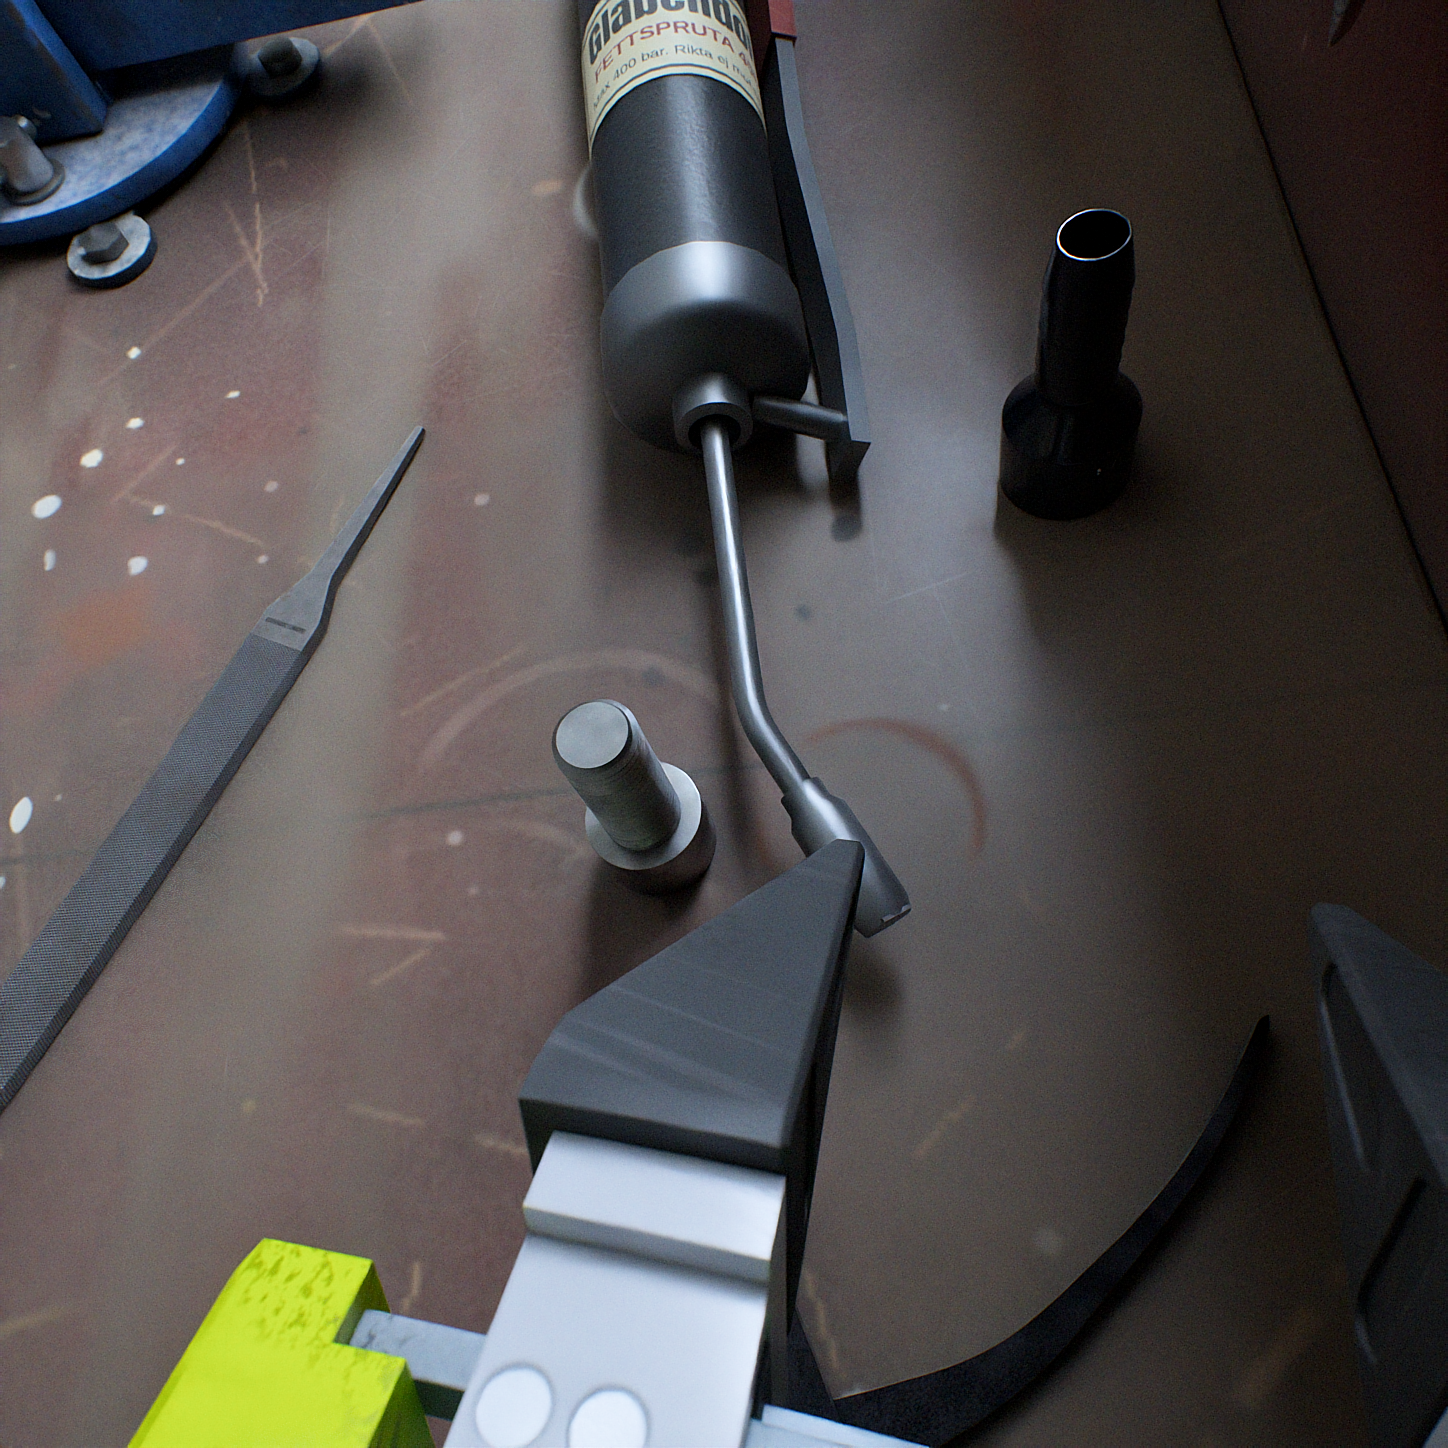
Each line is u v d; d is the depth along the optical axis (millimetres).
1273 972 265
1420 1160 110
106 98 481
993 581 325
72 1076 316
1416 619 295
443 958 308
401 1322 118
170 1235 291
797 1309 248
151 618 383
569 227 426
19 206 466
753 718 283
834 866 154
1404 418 304
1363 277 318
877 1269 255
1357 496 313
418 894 318
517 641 350
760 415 336
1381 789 279
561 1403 97
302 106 488
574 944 302
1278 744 288
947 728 308
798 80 433
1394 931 265
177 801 342
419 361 411
